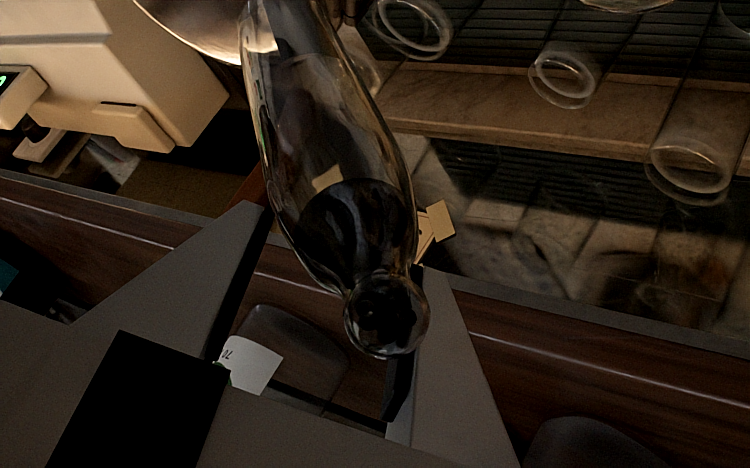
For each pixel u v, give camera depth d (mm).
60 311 982
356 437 74
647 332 382
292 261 509
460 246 760
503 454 115
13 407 64
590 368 380
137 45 844
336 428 74
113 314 111
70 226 678
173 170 1050
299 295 509
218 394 71
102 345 72
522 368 421
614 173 729
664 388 357
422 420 115
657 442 410
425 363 126
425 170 841
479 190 791
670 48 699
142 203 637
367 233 129
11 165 1282
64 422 64
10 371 66
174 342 110
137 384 69
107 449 63
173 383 70
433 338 132
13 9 910
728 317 599
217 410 71
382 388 583
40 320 72
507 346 408
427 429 114
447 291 146
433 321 136
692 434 380
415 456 74
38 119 1107
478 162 814
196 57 899
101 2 806
